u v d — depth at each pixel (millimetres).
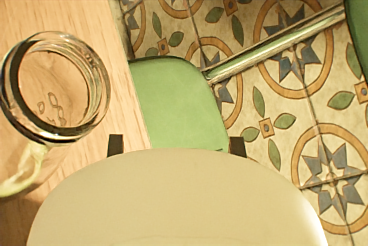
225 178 166
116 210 156
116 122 437
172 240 127
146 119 801
